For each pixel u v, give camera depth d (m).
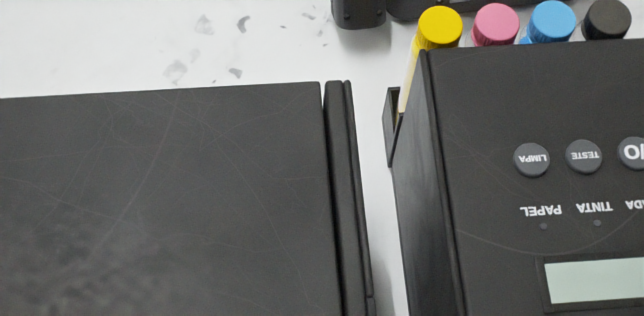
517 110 0.483
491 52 0.497
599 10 0.521
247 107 0.478
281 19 0.677
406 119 0.549
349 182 0.463
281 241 0.450
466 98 0.485
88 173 0.460
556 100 0.487
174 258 0.444
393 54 0.669
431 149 0.478
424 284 0.521
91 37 0.665
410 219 0.555
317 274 0.444
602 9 0.521
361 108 0.650
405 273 0.589
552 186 0.467
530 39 0.527
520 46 0.499
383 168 0.632
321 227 0.453
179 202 0.456
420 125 0.505
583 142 0.474
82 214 0.451
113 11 0.675
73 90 0.647
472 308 0.440
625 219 0.461
